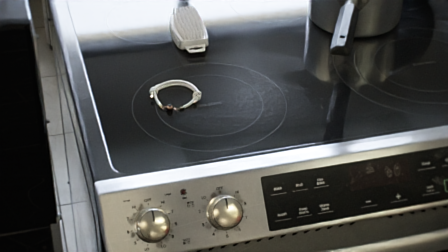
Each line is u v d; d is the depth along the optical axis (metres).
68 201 2.620
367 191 1.285
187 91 1.437
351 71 1.485
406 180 1.297
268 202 1.255
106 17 1.618
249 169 1.257
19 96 1.107
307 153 1.290
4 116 1.118
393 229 1.370
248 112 1.393
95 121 1.370
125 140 1.336
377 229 1.361
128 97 1.423
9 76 1.089
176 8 1.580
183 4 1.657
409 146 1.304
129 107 1.402
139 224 1.190
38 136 1.147
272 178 1.259
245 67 1.493
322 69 1.489
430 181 1.304
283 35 1.573
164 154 1.311
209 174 1.248
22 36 1.063
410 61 1.510
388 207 1.289
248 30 1.586
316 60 1.511
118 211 1.216
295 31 1.584
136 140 1.336
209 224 1.239
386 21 1.558
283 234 1.260
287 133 1.352
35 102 1.118
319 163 1.276
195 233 1.234
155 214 1.193
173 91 1.437
